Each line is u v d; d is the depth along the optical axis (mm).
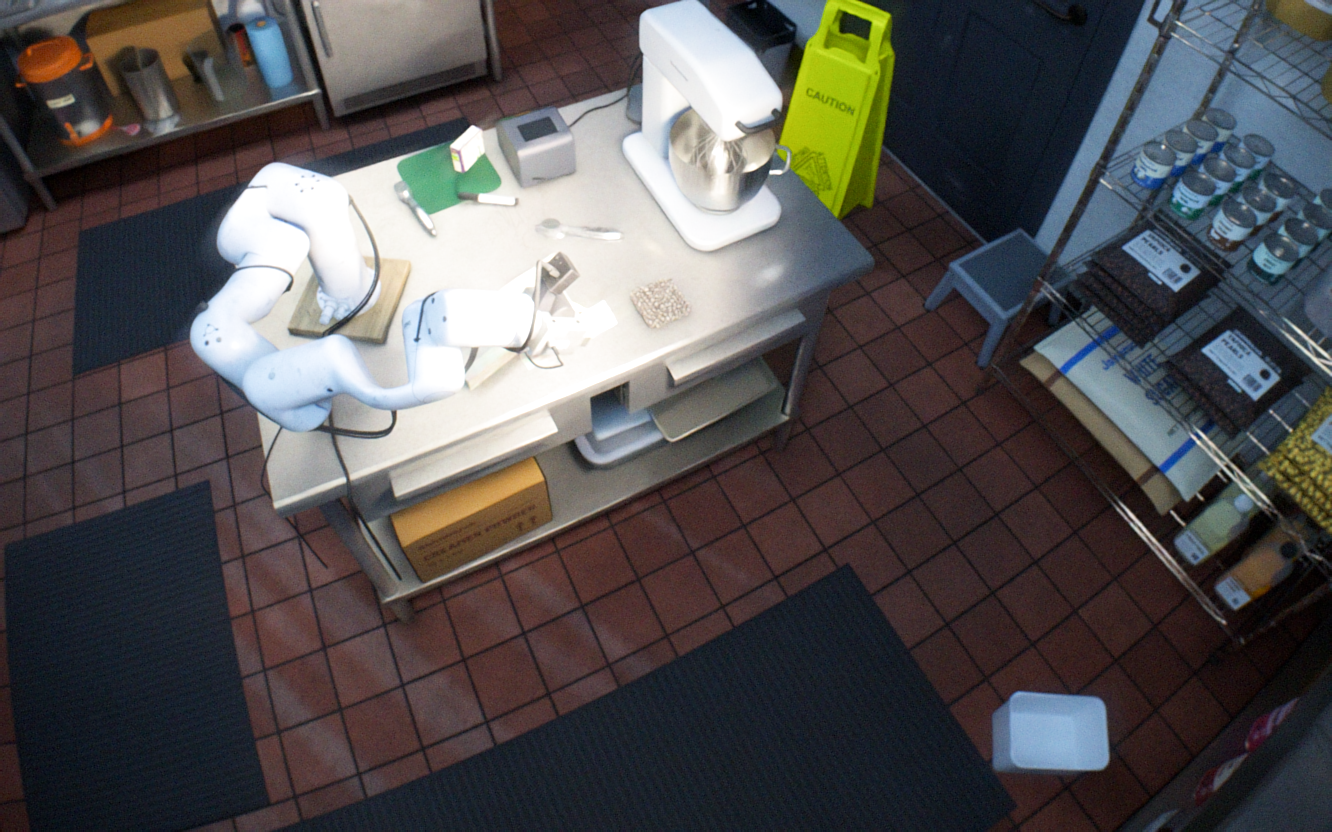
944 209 2930
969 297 2392
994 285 2352
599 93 3488
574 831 1462
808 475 2137
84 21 3182
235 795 1467
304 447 1289
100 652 1689
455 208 1734
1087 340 2063
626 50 3741
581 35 3841
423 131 3283
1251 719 1357
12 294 2576
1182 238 1852
